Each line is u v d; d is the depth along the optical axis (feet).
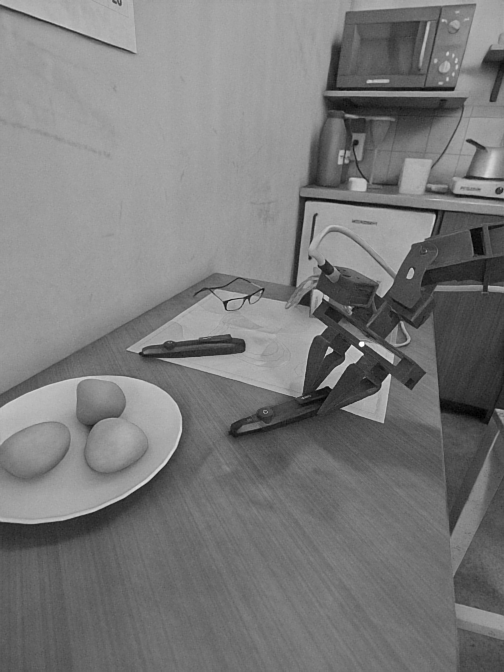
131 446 1.149
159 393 1.475
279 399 1.580
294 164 4.498
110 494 1.077
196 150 2.480
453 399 5.329
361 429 1.435
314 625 0.835
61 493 1.092
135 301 2.223
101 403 1.292
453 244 1.288
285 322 2.271
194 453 1.280
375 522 1.077
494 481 2.089
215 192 2.842
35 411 1.390
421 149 5.740
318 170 5.052
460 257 1.261
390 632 0.831
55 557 0.941
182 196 2.444
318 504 1.121
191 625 0.823
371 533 1.045
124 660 0.762
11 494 1.070
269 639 0.807
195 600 0.869
